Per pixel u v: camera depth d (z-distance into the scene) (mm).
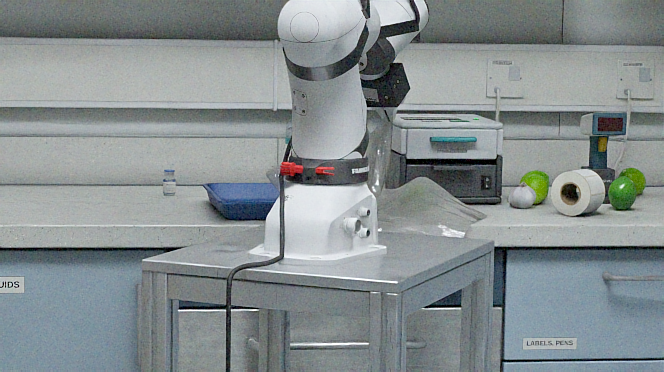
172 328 2394
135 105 3382
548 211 3124
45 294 2863
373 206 2469
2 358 2866
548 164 3534
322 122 2423
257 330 2919
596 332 3000
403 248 2521
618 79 3500
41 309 2865
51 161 3397
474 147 3182
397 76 2875
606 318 3000
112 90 3371
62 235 2834
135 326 2890
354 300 2255
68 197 3207
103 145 3407
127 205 3103
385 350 2250
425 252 2486
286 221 2384
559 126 3539
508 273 2966
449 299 2958
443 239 2622
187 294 2354
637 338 3012
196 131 3439
